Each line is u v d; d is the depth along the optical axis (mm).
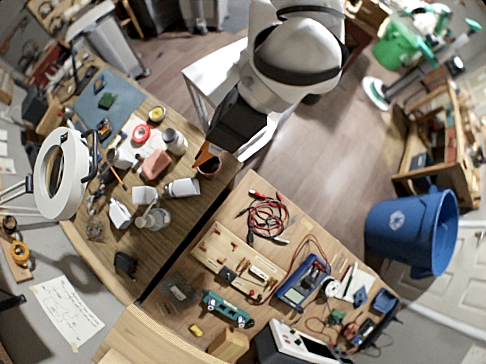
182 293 428
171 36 1463
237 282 459
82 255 392
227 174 505
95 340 199
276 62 135
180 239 476
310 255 475
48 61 601
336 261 492
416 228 730
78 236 435
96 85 502
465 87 723
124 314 170
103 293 364
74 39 508
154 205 483
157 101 521
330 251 495
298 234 496
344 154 1394
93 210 451
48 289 192
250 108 187
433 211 618
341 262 492
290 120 1396
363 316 469
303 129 1393
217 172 441
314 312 467
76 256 381
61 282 249
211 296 431
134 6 1019
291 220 500
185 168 500
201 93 546
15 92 356
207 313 452
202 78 524
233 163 510
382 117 1490
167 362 162
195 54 1437
